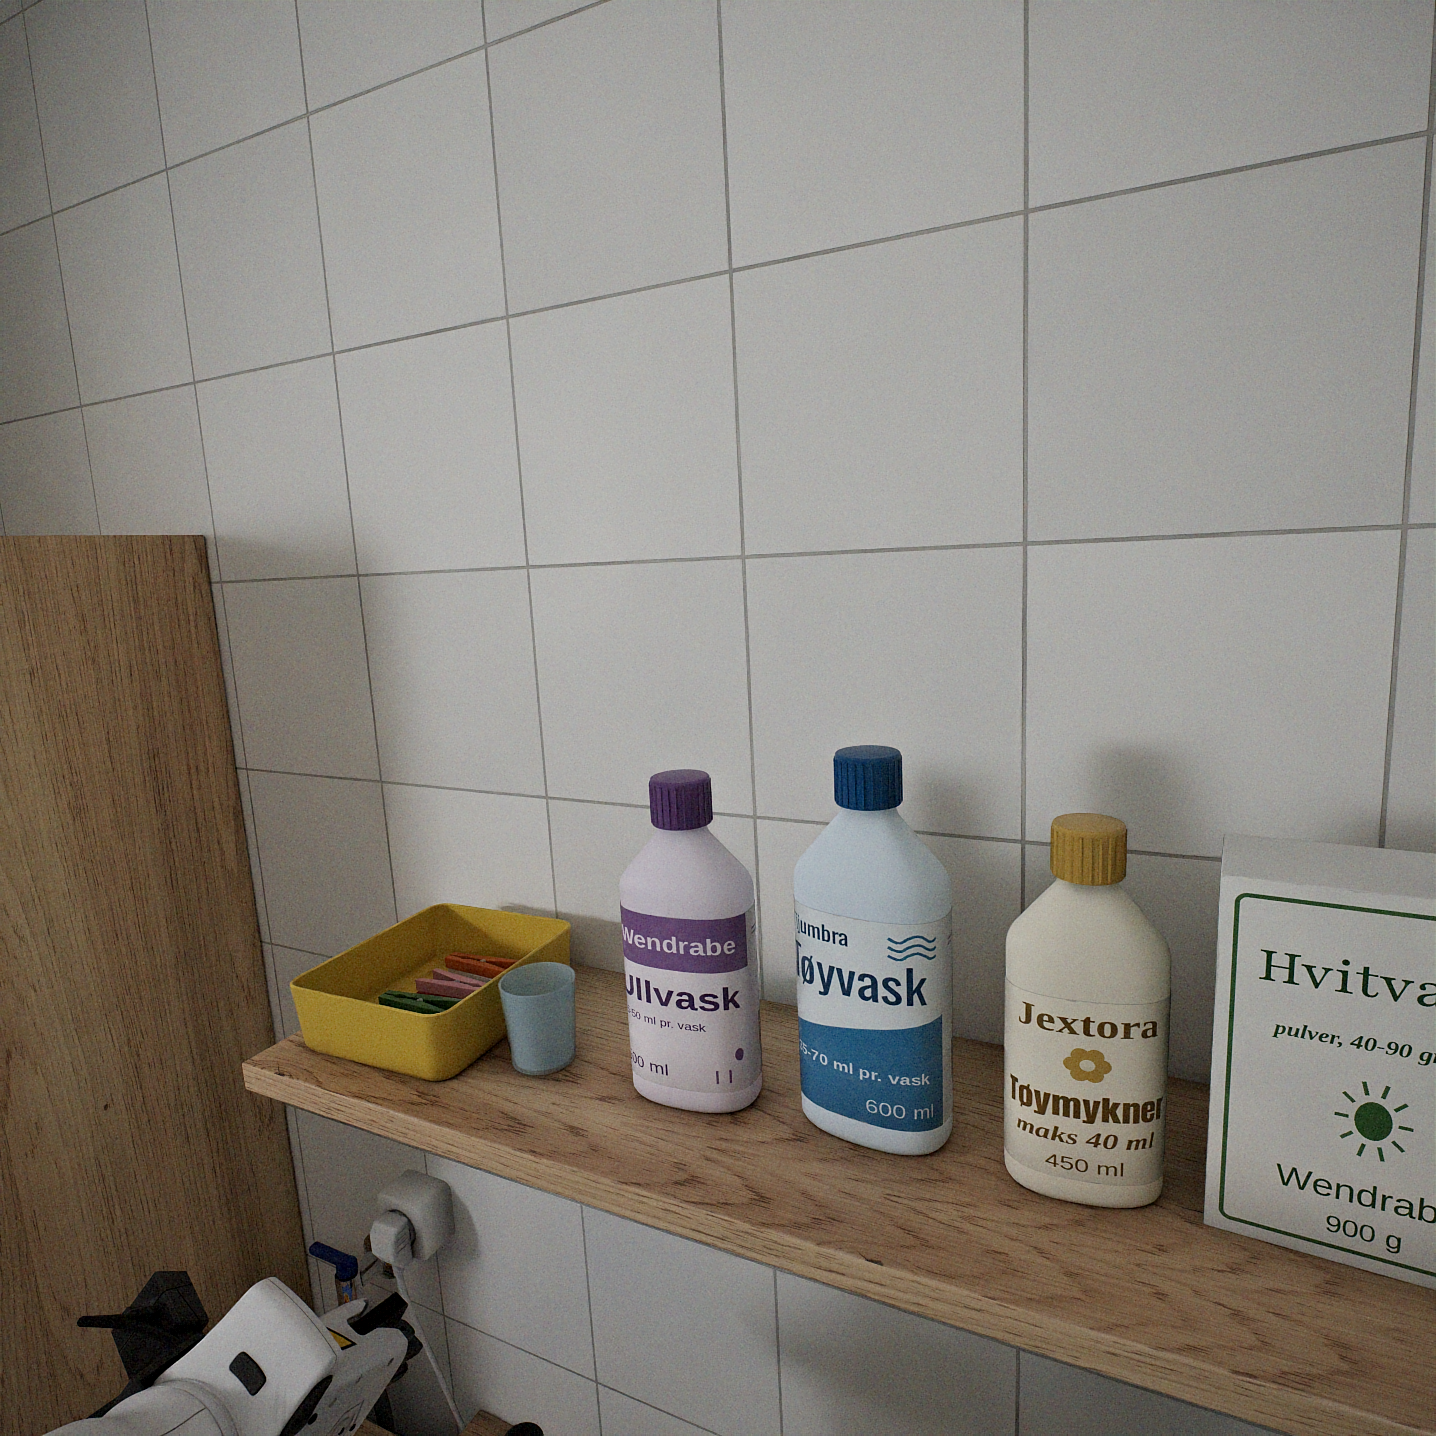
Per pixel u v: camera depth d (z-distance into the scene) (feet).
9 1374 2.584
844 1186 1.650
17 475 3.499
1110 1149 1.531
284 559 2.904
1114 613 1.842
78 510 3.358
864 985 1.683
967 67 1.792
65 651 2.675
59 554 2.652
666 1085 1.895
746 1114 1.878
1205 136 1.638
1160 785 1.858
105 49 2.882
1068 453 1.830
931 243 1.878
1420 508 1.590
